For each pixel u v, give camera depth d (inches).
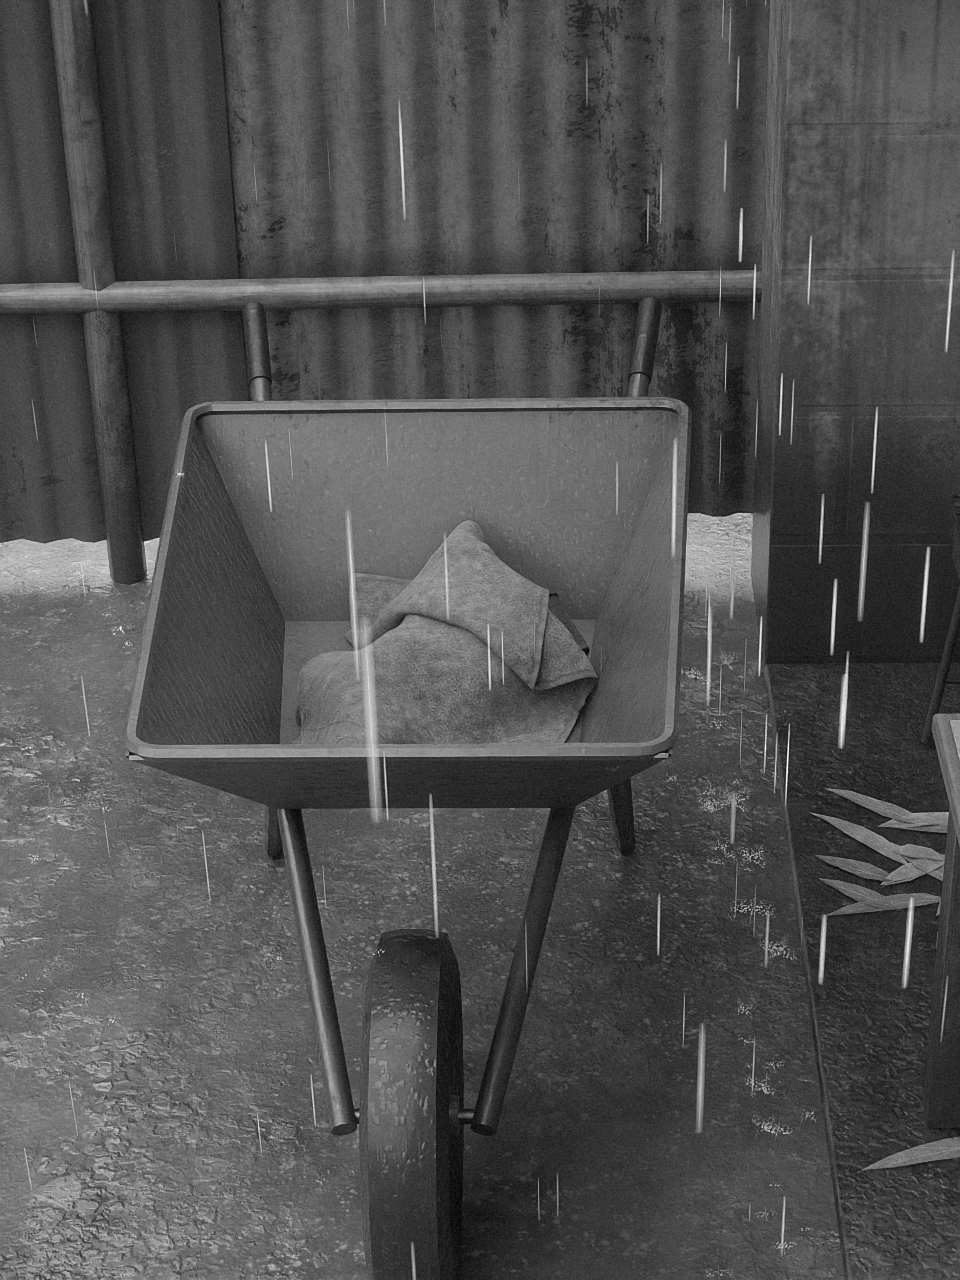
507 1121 108.35
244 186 141.33
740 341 145.11
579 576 117.55
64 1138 107.85
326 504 117.56
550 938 119.52
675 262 142.32
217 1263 100.99
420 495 117.32
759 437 142.89
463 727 108.07
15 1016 115.18
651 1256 100.90
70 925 121.22
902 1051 110.47
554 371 146.52
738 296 140.59
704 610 146.74
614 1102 109.06
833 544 136.22
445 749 88.80
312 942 101.34
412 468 117.16
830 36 121.73
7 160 140.19
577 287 140.65
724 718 136.25
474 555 111.10
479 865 124.80
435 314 144.93
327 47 137.34
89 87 136.06
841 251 127.47
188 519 109.34
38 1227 102.97
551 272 143.43
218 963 118.39
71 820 129.15
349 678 107.44
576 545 117.36
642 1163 105.75
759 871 123.71
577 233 141.80
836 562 136.78
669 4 134.85
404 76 137.54
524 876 123.92
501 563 111.22
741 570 151.13
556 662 109.33
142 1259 101.27
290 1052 112.54
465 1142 107.13
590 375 146.59
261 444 117.29
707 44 136.32
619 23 135.47
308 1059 112.07
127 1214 103.56
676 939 119.03
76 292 141.86
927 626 138.68
